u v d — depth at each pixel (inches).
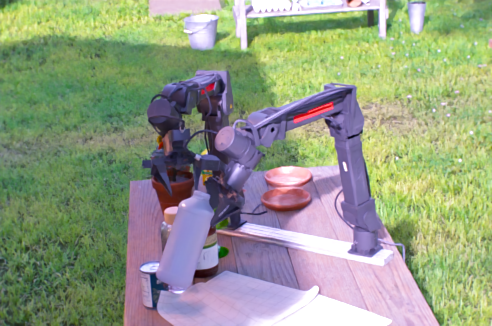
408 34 342.45
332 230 119.00
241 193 118.07
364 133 247.25
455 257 177.97
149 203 129.88
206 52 328.82
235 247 115.96
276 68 309.64
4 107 282.02
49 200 214.41
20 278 181.45
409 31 342.26
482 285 169.49
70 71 313.69
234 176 98.27
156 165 99.81
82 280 178.29
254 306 102.25
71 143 250.93
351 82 286.81
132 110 272.87
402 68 296.58
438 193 208.47
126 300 105.12
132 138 253.25
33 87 300.16
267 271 109.75
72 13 402.12
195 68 309.79
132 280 109.40
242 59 319.92
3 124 264.82
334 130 105.69
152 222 124.03
